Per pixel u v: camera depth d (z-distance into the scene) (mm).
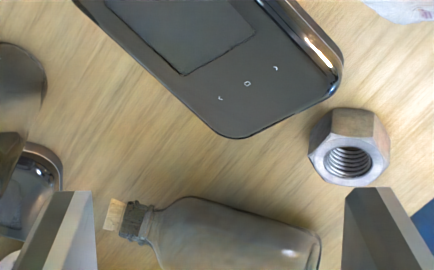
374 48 335
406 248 139
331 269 441
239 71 336
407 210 399
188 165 404
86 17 350
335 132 350
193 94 349
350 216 162
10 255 461
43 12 352
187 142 393
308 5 327
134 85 373
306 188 400
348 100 357
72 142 407
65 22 354
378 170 358
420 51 332
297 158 387
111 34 334
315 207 409
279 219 420
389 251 138
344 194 399
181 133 389
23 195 417
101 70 370
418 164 376
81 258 155
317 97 338
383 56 337
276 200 410
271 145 384
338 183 368
